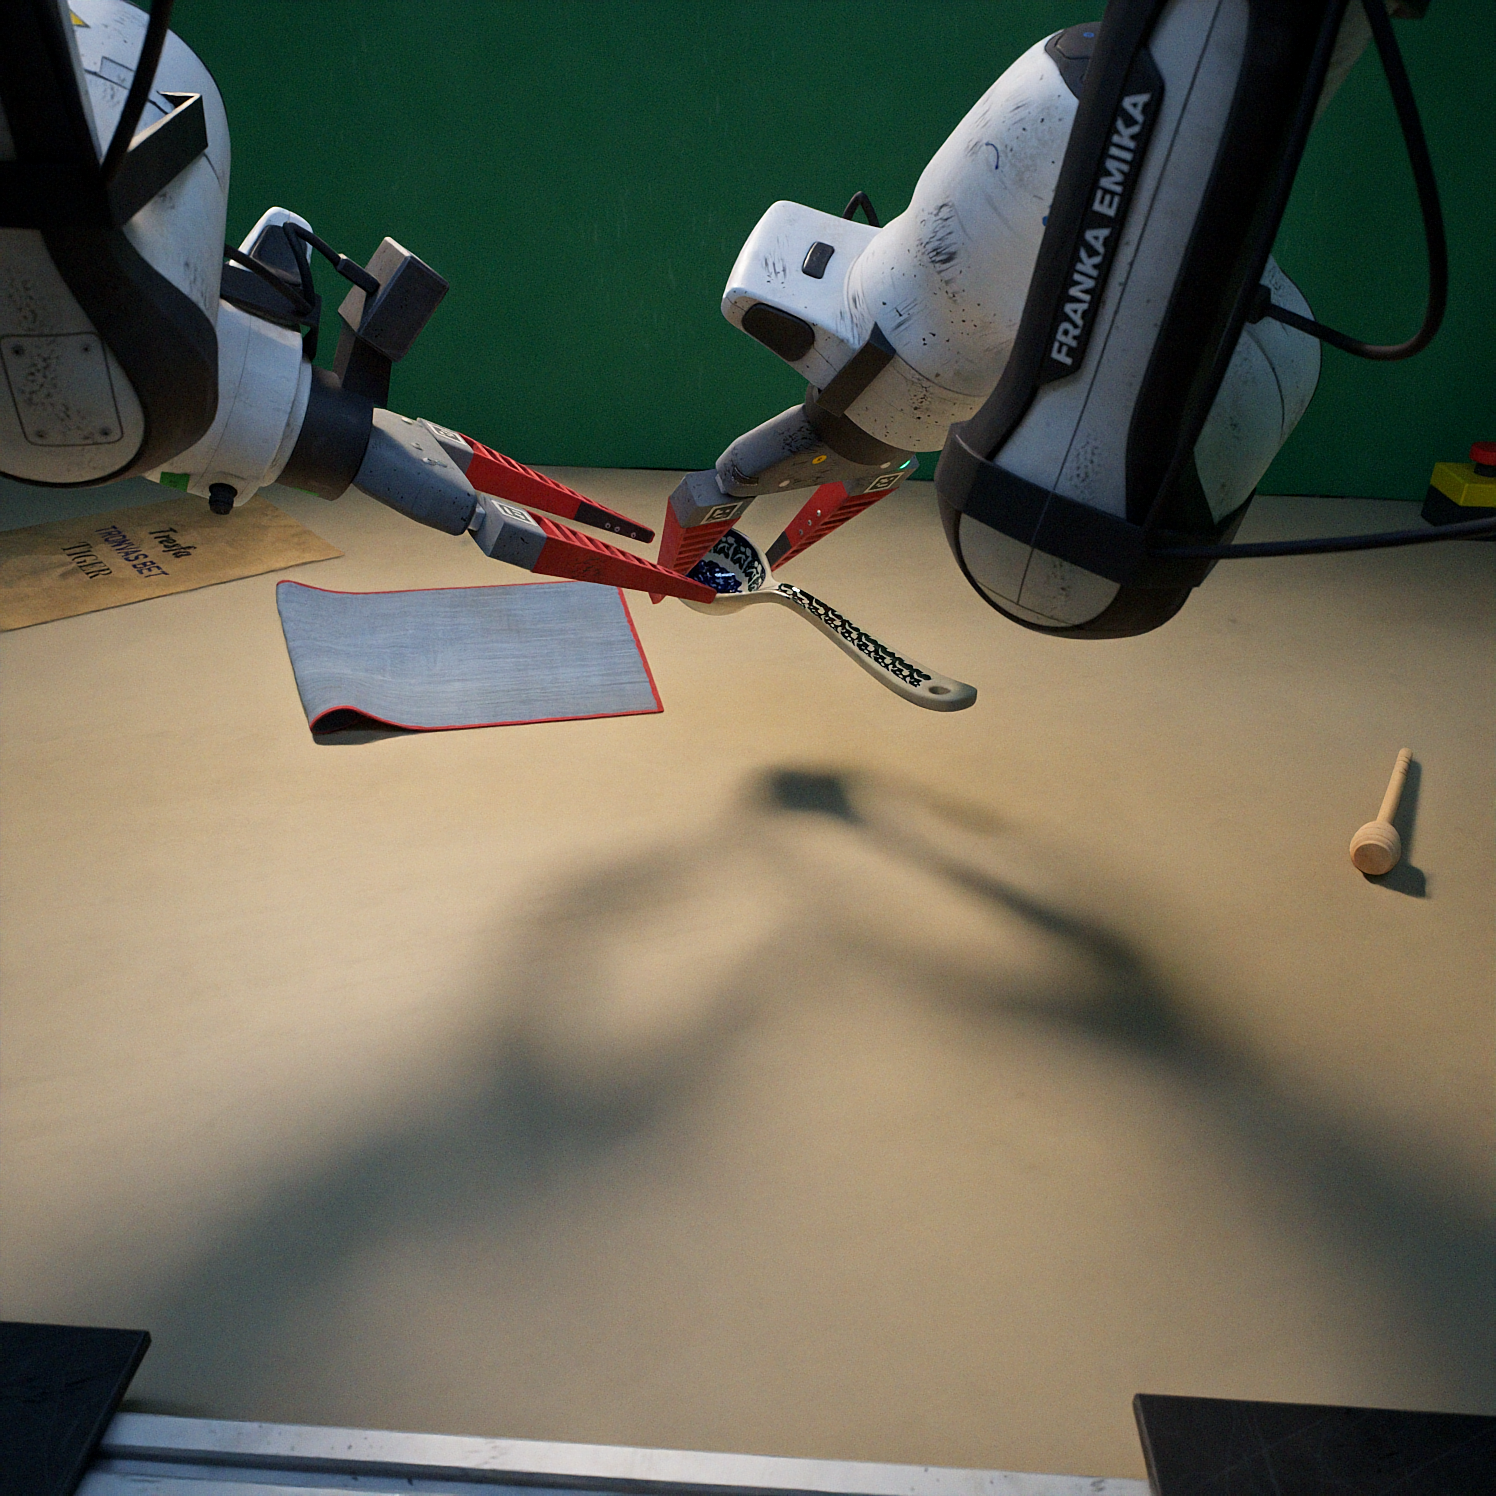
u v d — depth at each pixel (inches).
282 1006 23.33
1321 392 49.05
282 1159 20.24
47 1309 17.81
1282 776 31.54
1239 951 25.47
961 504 17.64
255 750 31.33
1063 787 30.80
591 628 37.94
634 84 45.05
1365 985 24.66
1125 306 15.22
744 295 21.39
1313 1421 15.34
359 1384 16.96
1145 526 16.23
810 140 45.69
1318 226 46.05
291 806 29.18
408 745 31.74
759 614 39.31
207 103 18.05
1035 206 17.88
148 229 15.72
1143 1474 16.18
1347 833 29.35
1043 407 16.49
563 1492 14.81
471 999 23.63
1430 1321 18.22
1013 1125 21.27
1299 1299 18.48
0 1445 14.66
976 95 44.74
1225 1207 19.90
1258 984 24.60
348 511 46.39
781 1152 20.63
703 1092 21.74
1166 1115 21.56
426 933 25.29
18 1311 17.77
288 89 45.74
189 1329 17.60
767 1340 17.69
